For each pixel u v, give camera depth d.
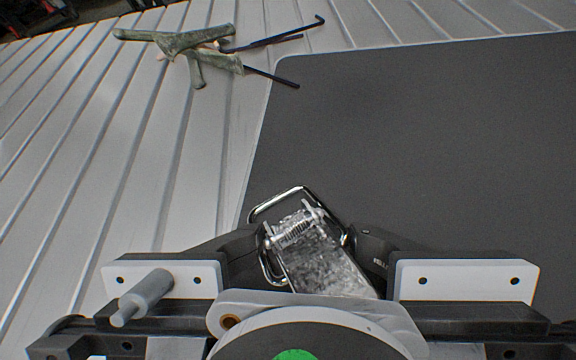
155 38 0.245
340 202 0.168
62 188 0.225
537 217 0.142
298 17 0.376
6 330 0.162
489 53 0.233
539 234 0.137
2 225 0.210
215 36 0.311
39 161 0.254
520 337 0.060
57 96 0.330
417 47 0.257
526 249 0.134
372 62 0.255
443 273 0.065
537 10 0.265
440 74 0.227
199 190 0.197
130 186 0.212
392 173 0.175
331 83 0.246
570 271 0.125
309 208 0.143
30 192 0.233
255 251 0.129
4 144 0.283
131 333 0.065
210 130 0.238
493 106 0.195
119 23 0.457
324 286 0.110
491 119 0.188
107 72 0.347
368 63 0.255
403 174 0.173
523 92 0.198
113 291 0.074
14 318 0.161
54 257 0.183
